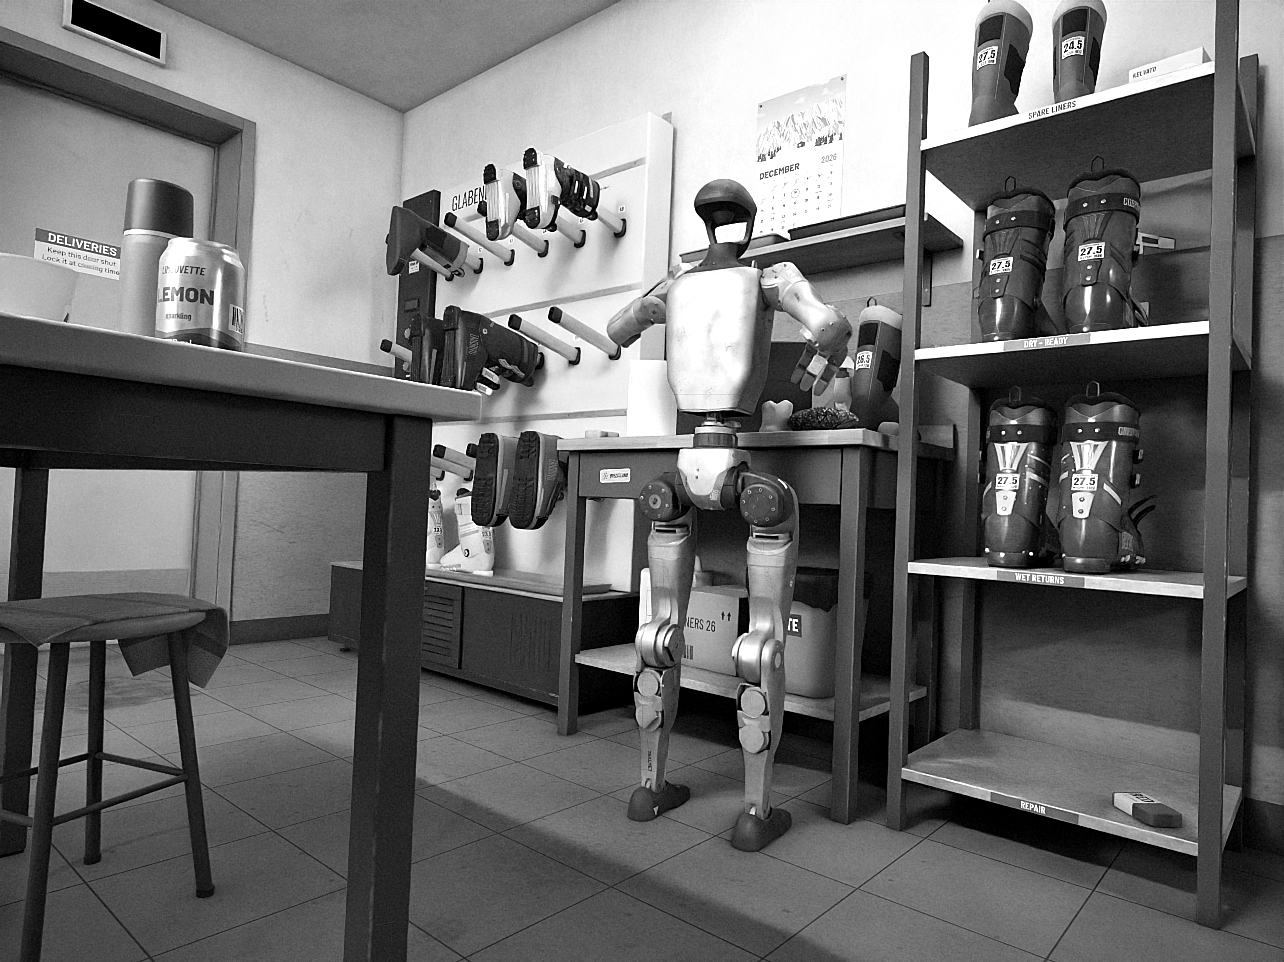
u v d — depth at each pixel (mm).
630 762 1998
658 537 1707
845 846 1548
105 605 1212
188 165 3353
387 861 681
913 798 1825
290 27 3171
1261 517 1632
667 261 2677
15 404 486
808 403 1978
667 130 2668
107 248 3135
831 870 1442
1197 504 1704
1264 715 1614
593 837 1542
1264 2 1670
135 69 2990
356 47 3294
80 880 1295
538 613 2434
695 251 2335
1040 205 1644
